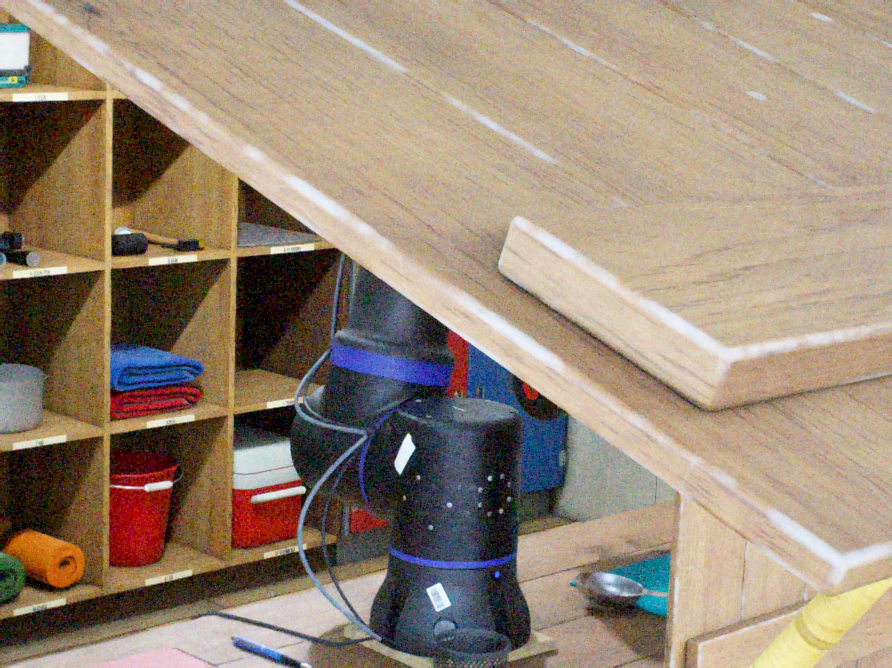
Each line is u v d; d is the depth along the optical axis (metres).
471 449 2.362
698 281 0.551
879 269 0.602
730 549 2.103
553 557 2.868
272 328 5.985
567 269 0.546
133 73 0.645
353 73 0.701
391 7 0.792
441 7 0.813
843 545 0.474
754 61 0.872
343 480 2.510
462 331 0.549
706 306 0.535
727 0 0.964
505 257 0.563
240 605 5.566
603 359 0.534
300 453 2.581
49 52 5.224
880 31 0.995
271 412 6.029
